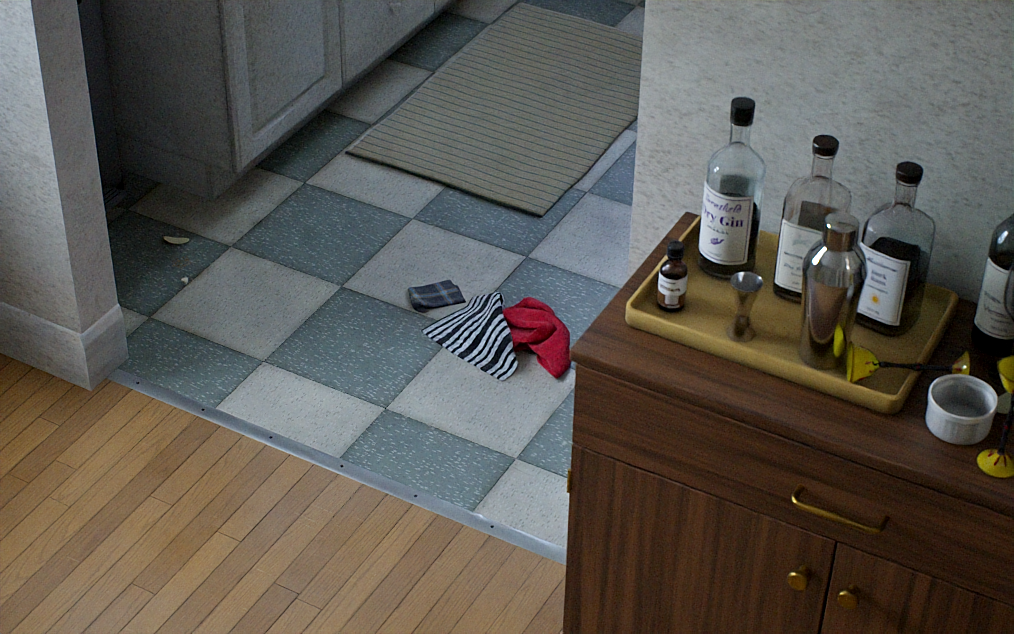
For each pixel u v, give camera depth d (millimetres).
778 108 2562
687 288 2561
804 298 2370
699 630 2644
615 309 2534
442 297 4032
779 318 2508
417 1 4743
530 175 4415
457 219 4276
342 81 4539
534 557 3403
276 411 3725
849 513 2374
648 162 2730
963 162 2457
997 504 2239
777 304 2533
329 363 3850
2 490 3526
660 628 2684
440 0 4856
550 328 3871
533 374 3828
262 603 3301
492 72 4806
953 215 2511
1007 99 2372
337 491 3539
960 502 2270
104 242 3664
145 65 4193
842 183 2575
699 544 2546
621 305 2541
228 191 4361
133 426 3683
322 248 4179
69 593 3312
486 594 3327
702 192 2709
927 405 2376
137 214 4281
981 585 2326
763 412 2363
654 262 2622
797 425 2343
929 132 2459
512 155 4488
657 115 2674
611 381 2460
